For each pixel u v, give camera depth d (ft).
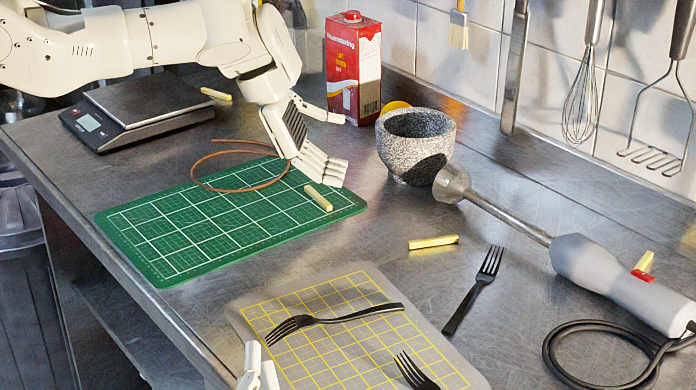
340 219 4.138
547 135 4.346
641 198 3.914
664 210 3.831
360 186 4.417
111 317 5.461
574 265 3.548
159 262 3.822
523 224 3.836
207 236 4.004
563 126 4.238
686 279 3.679
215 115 5.199
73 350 6.057
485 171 4.542
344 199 4.287
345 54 4.864
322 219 4.124
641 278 3.388
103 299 5.627
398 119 4.524
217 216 4.159
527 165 4.449
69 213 4.240
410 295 3.602
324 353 3.273
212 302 3.576
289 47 3.905
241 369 3.214
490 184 4.420
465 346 3.314
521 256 3.845
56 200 4.367
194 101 5.049
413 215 4.162
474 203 4.056
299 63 3.973
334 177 4.089
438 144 4.234
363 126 5.040
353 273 3.728
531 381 3.140
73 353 6.069
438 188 4.130
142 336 5.293
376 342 3.325
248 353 2.390
